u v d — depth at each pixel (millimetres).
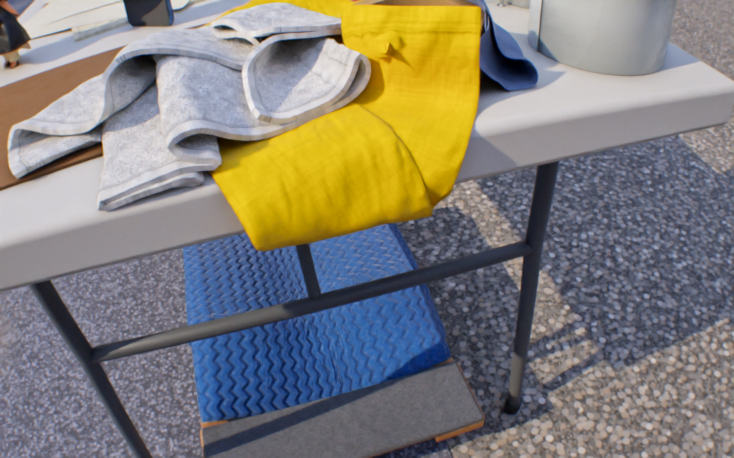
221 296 946
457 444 930
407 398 863
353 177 320
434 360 906
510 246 670
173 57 352
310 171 314
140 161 315
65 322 531
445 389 871
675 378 976
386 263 1016
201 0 620
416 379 891
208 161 306
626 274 1213
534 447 908
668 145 1631
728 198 1401
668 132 393
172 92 323
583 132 366
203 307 924
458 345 1104
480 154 352
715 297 1124
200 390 837
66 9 667
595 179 1508
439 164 329
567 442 906
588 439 904
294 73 394
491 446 920
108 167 319
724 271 1184
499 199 1463
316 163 316
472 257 660
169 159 309
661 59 394
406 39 339
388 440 806
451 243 1342
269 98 356
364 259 1031
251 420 847
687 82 385
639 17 359
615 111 362
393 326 927
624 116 368
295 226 313
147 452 736
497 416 967
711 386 946
